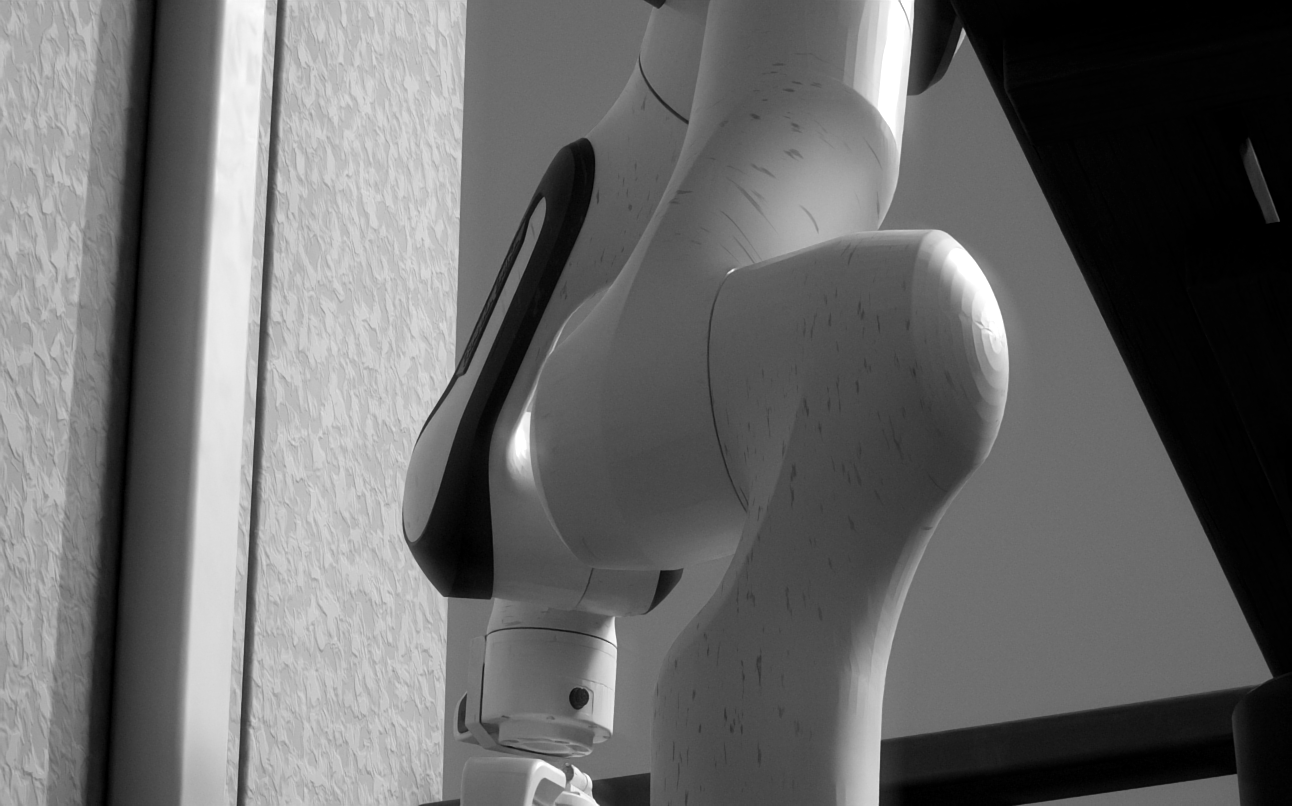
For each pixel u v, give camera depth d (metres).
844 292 1.641
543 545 2.168
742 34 1.765
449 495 2.149
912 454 1.630
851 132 1.745
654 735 1.645
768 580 1.621
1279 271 0.943
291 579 2.535
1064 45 0.863
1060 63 0.862
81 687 2.220
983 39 0.876
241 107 2.401
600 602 2.202
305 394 2.591
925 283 1.631
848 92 1.745
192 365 2.305
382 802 2.646
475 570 2.164
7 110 2.204
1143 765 2.502
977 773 2.527
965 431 1.637
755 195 1.744
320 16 2.687
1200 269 0.952
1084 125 0.879
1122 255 0.967
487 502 2.150
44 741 2.167
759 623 1.617
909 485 1.635
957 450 1.639
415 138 2.843
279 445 2.539
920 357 1.621
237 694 2.432
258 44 2.438
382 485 2.709
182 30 2.394
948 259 1.646
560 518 1.727
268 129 2.576
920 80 1.950
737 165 1.737
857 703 1.625
